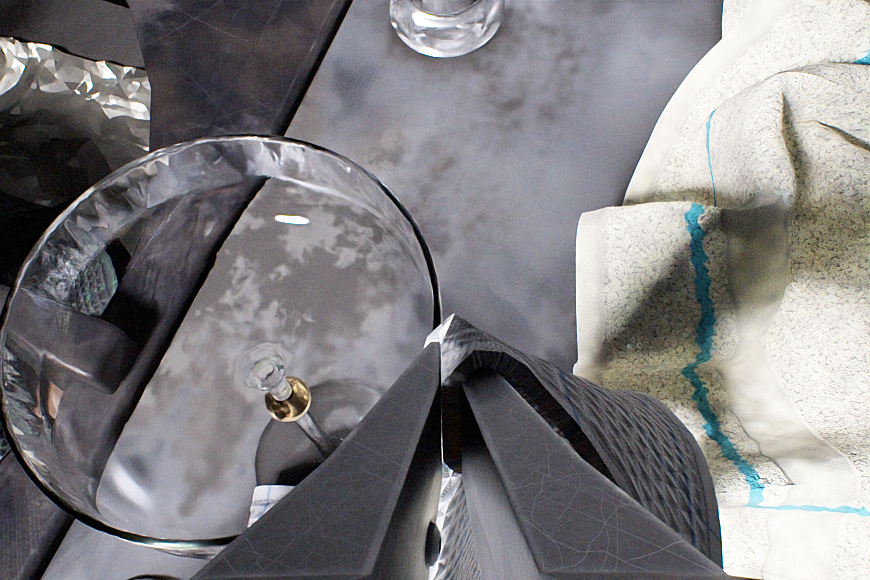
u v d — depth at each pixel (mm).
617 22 416
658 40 410
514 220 375
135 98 613
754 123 298
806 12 344
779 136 290
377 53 420
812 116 327
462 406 111
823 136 317
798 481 279
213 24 435
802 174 326
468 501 115
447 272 367
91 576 326
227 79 420
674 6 417
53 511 334
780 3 347
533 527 78
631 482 133
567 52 411
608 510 80
